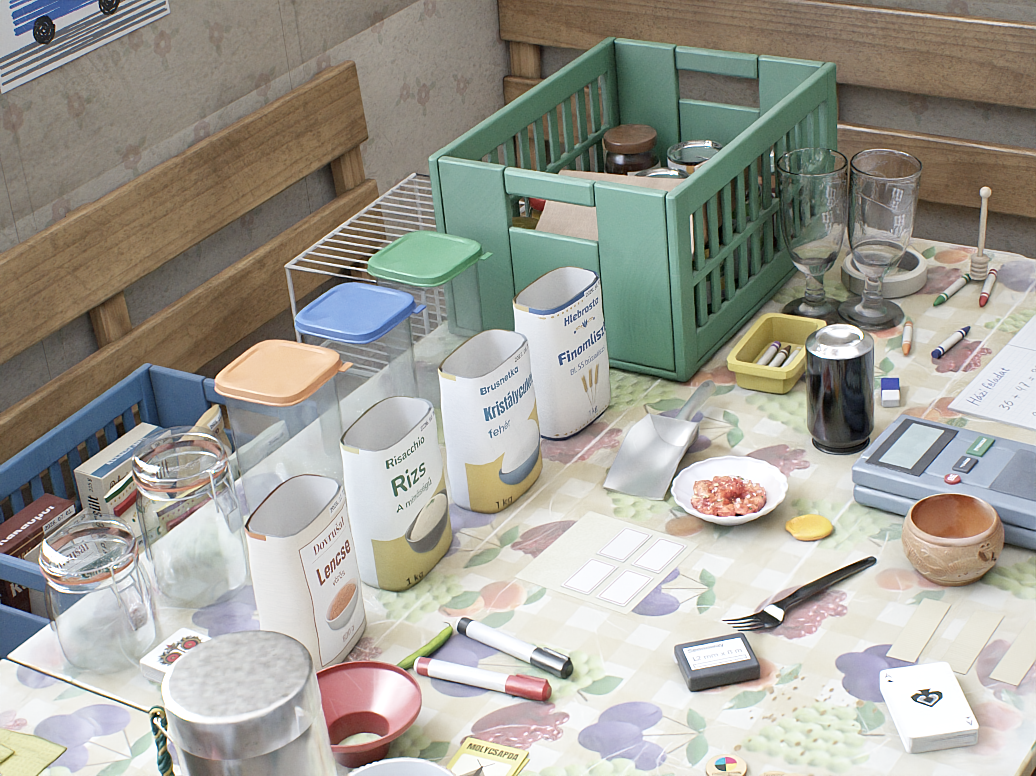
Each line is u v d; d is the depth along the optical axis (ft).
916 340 6.971
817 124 7.395
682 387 6.827
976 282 7.319
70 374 7.899
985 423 6.440
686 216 6.569
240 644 3.999
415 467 5.788
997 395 6.566
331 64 9.207
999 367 6.728
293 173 8.857
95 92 7.945
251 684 3.875
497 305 7.107
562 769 5.126
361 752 5.162
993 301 7.176
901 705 5.144
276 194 8.786
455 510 6.267
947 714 5.095
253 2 8.654
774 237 7.563
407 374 7.087
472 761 5.174
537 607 5.767
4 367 7.817
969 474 5.906
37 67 7.644
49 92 7.732
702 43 9.687
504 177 6.833
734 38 9.577
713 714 5.267
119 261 8.020
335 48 9.209
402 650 5.642
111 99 8.030
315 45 9.079
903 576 5.737
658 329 6.768
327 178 9.352
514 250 6.946
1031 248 9.405
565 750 5.192
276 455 6.667
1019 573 5.698
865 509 6.062
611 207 6.634
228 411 8.940
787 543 5.939
